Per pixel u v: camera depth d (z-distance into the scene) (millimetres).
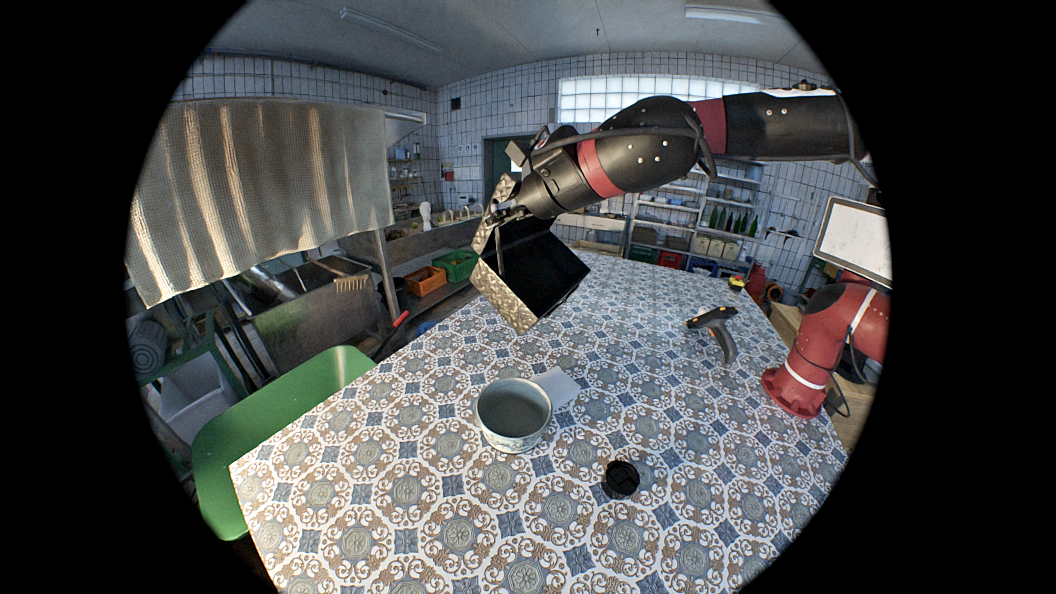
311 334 1195
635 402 516
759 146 199
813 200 1957
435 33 2266
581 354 689
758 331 726
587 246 2432
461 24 2124
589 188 255
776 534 182
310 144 524
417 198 4675
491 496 340
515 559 247
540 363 659
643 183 218
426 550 251
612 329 801
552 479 367
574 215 3339
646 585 189
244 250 438
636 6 1559
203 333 1587
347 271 1726
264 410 745
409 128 895
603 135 179
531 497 338
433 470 378
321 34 1754
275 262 2250
